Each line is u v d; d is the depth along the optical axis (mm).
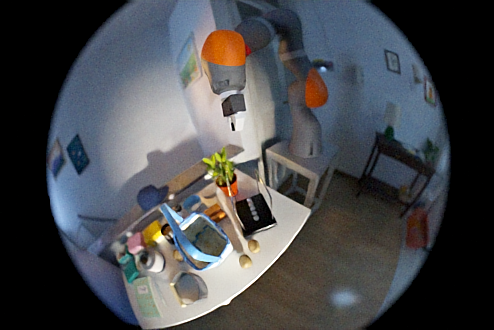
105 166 688
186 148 1534
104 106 486
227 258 312
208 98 807
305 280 543
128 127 849
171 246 348
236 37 178
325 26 416
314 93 419
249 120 775
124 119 774
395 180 631
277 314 330
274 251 311
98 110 429
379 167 812
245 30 202
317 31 527
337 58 625
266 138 935
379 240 470
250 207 422
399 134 461
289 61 371
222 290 211
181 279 230
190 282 226
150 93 908
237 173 691
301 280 554
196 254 158
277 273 665
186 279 234
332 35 457
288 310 343
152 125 1085
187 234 340
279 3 369
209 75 232
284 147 768
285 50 332
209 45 175
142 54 554
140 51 505
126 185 974
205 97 831
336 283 402
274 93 837
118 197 881
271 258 292
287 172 1463
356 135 949
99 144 566
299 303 375
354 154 1068
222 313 367
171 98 1134
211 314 344
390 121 427
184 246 162
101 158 623
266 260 290
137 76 675
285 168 1377
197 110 1085
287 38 276
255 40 235
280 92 880
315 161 588
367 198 919
